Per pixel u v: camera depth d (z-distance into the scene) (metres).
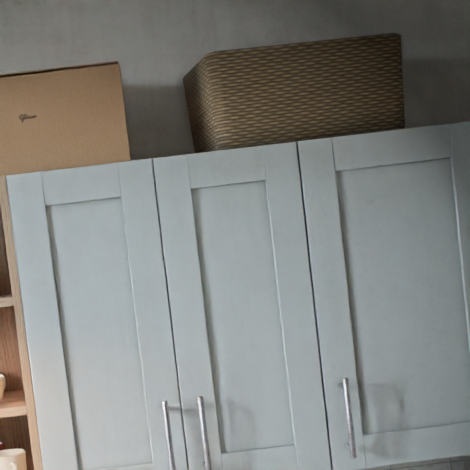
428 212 2.094
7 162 2.068
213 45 2.381
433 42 2.405
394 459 2.115
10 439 2.403
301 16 2.386
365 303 2.099
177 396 2.084
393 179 2.086
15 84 2.059
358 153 2.071
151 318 2.072
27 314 2.059
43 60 2.364
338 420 2.104
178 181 2.057
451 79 2.413
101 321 2.075
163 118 2.386
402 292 2.101
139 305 2.069
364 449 2.111
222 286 2.083
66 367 2.078
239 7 2.378
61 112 2.067
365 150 2.072
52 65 2.366
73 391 2.081
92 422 2.087
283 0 2.382
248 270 2.083
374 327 2.103
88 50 2.368
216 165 2.059
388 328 2.105
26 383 2.088
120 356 2.081
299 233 2.075
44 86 2.062
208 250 2.077
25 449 2.406
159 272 2.067
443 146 2.079
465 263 2.096
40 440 2.077
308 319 2.087
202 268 2.078
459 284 2.106
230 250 2.079
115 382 2.084
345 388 2.056
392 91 2.101
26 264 2.053
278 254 2.076
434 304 2.106
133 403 2.089
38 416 2.073
